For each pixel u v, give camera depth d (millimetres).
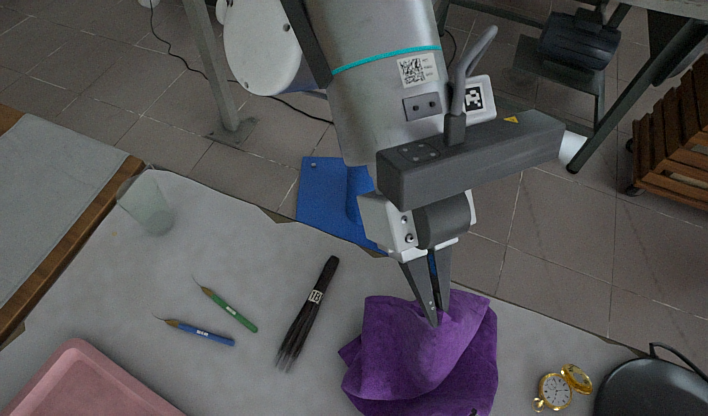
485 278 1326
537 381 467
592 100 1817
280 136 1648
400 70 258
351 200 1311
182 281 532
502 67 1923
